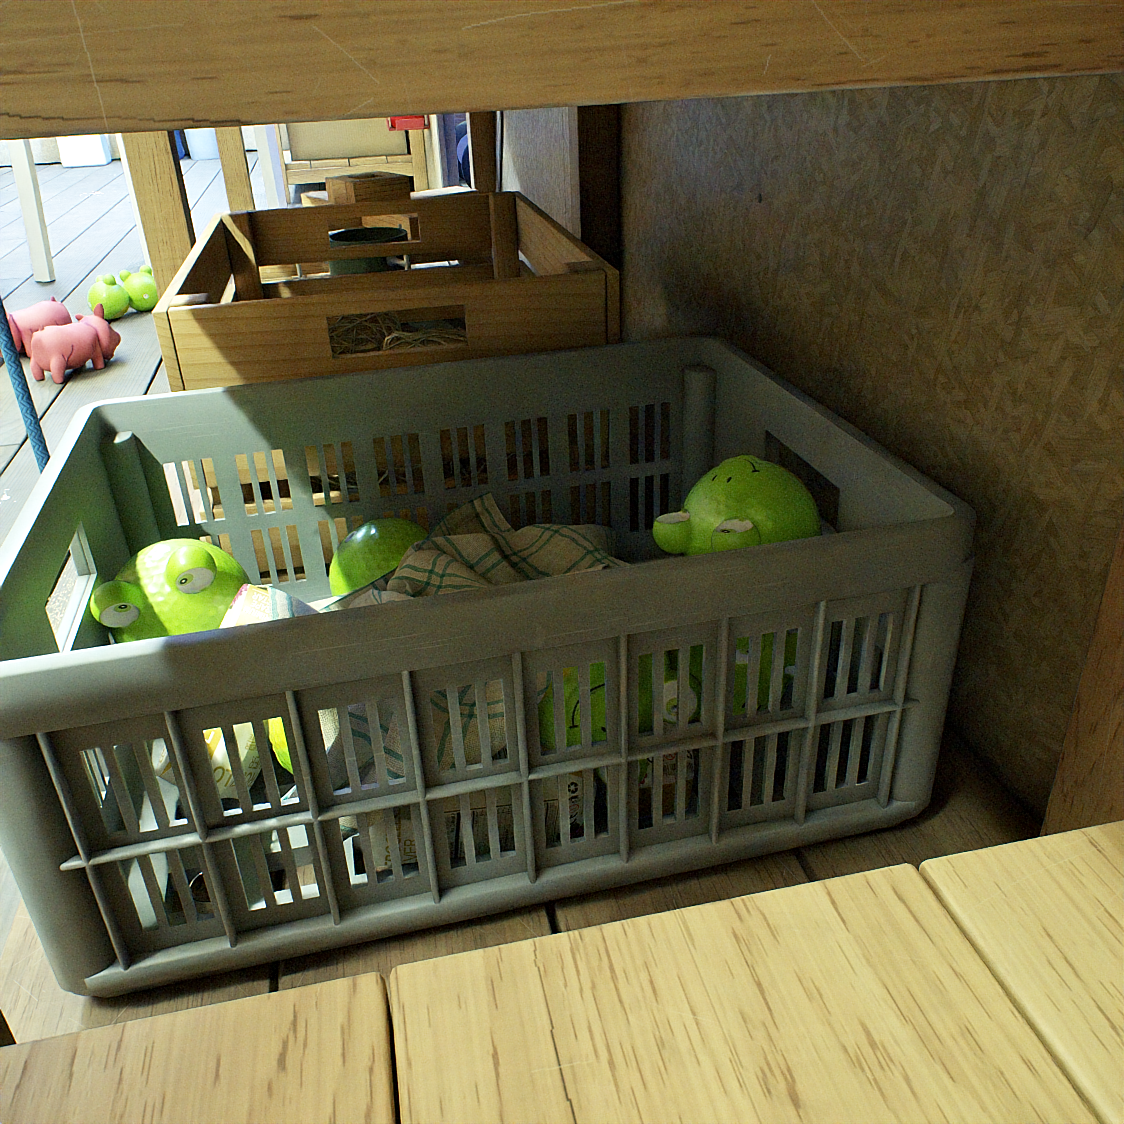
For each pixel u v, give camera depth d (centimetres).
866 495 47.9
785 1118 17.7
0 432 140.1
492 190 188.2
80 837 36.8
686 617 38.7
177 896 46.7
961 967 20.3
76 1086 18.8
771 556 38.4
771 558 38.4
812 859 47.1
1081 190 40.9
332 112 20.3
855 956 20.7
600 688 41.6
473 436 64.1
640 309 106.1
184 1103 18.4
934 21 22.0
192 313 61.8
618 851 44.7
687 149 85.5
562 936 21.4
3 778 34.9
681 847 44.8
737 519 50.1
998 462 48.8
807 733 43.3
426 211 98.9
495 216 98.1
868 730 51.3
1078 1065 18.4
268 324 63.0
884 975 20.2
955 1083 18.2
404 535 59.7
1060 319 43.2
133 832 38.0
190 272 72.1
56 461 50.1
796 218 66.8
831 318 63.9
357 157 326.5
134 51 19.1
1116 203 39.2
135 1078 18.9
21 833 36.1
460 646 36.8
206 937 41.3
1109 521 41.9
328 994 20.4
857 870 46.4
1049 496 45.4
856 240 59.4
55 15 18.6
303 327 63.6
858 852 47.3
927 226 52.0
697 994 20.0
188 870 46.6
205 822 38.3
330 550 71.2
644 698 42.6
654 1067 18.7
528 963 20.9
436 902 42.5
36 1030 40.6
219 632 34.9
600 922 44.3
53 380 161.1
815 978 20.2
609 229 109.2
